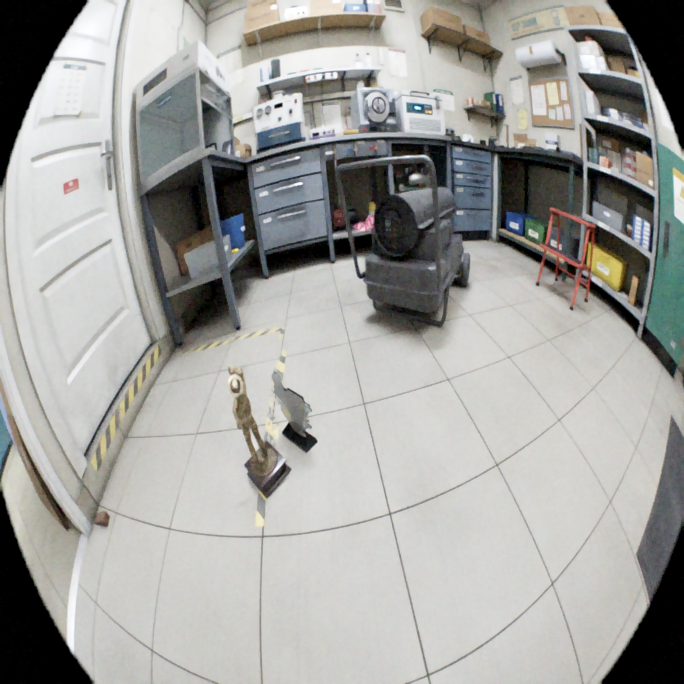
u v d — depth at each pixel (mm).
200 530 474
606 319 878
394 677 229
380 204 935
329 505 542
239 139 1945
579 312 995
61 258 364
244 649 268
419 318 1128
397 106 1709
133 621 199
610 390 526
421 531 458
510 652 184
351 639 302
